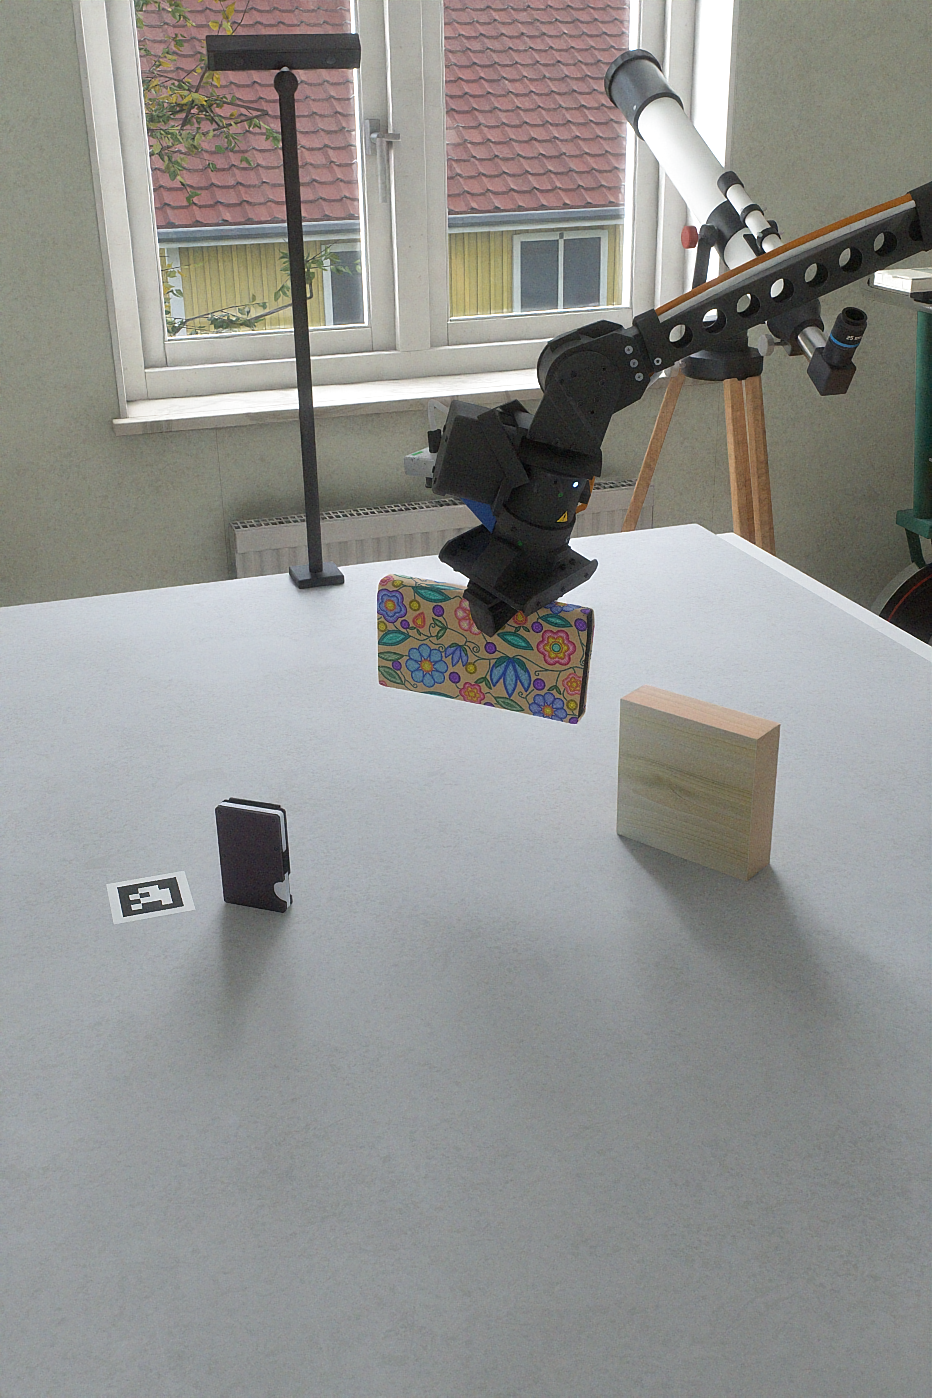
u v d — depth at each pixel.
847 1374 0.720
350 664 1.583
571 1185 0.843
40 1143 0.884
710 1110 0.901
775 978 1.029
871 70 2.849
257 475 2.766
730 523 3.141
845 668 1.549
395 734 1.415
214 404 2.739
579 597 1.770
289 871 1.116
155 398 2.797
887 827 1.228
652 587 1.799
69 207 2.482
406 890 1.147
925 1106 0.901
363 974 1.042
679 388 2.325
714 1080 0.927
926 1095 0.911
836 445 3.151
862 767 1.333
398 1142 0.879
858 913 1.105
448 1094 0.919
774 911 1.110
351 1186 0.845
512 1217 0.820
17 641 1.664
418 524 2.812
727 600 1.751
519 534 1.129
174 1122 0.899
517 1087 0.924
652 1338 0.742
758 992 1.014
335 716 1.457
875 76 2.856
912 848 1.195
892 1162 0.856
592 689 1.509
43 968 1.056
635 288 3.056
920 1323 0.748
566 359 1.058
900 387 3.146
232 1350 0.739
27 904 1.138
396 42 2.690
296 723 1.443
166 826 1.251
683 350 1.081
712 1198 0.832
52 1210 0.832
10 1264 0.795
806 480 3.160
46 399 2.590
